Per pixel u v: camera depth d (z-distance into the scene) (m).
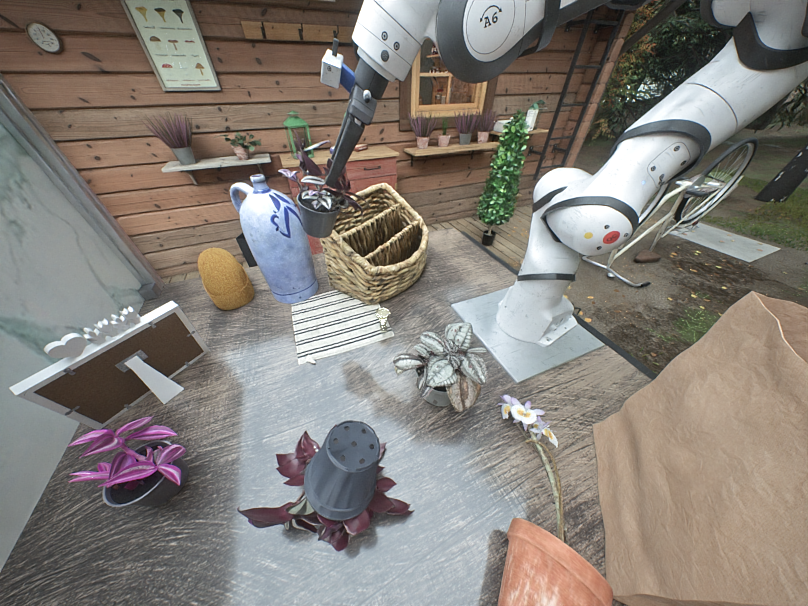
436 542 0.388
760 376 0.247
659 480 0.321
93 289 0.644
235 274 0.764
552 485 0.397
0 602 0.346
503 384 0.587
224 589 0.353
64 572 0.367
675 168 0.397
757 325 0.263
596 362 0.631
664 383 0.364
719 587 0.229
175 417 0.534
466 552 0.379
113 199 1.888
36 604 0.345
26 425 0.441
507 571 0.319
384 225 0.864
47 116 1.549
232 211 2.237
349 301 0.809
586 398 0.560
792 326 0.276
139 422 0.440
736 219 3.192
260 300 0.816
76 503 0.426
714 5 0.358
